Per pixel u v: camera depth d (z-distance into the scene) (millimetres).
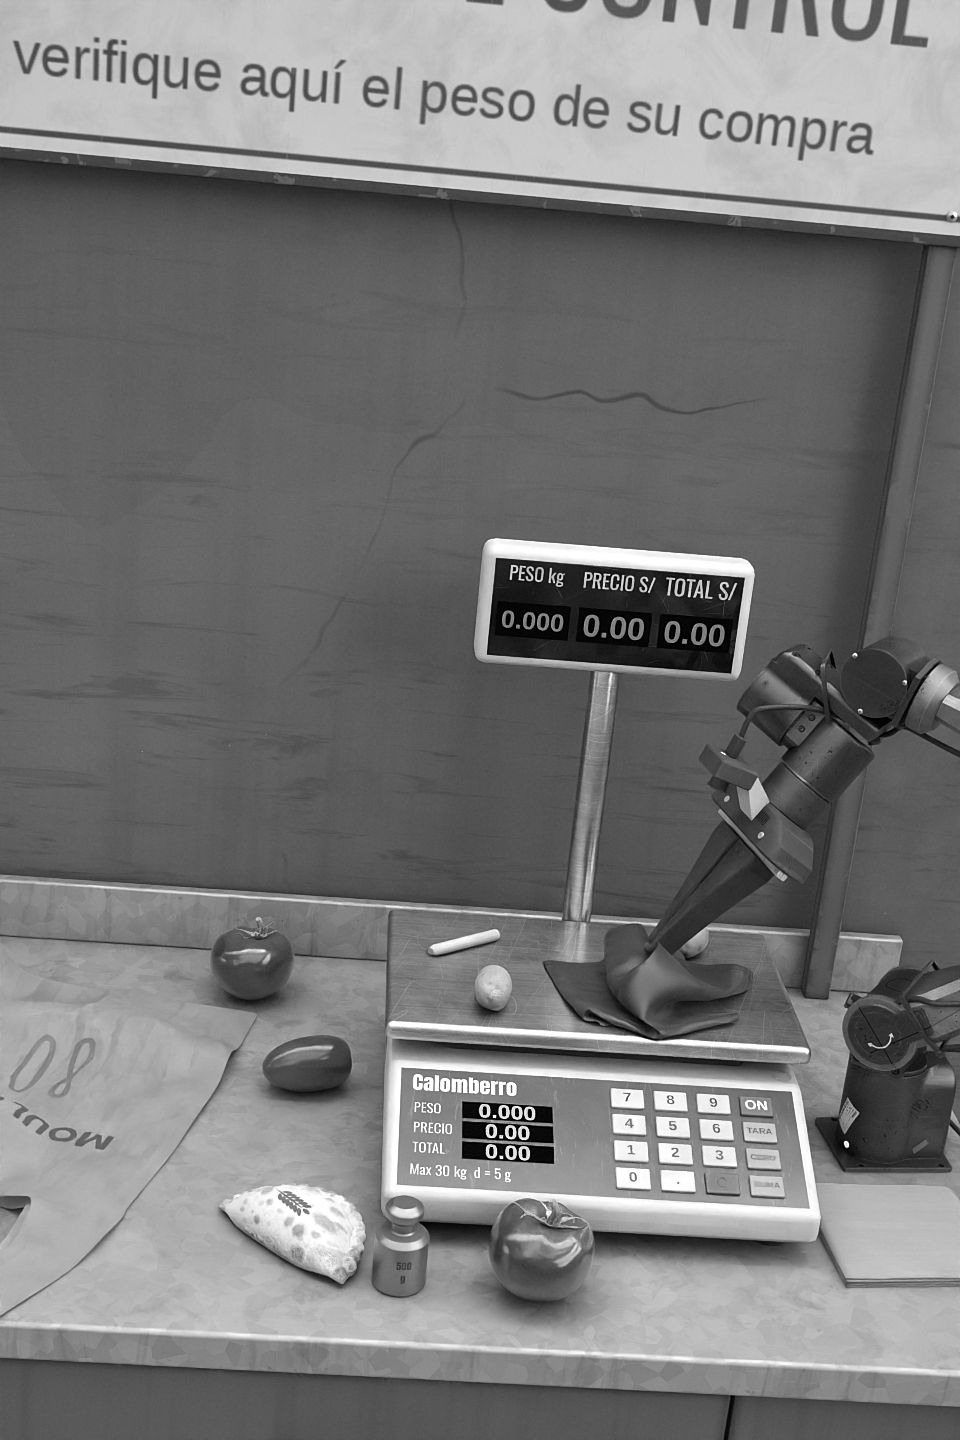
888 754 1770
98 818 1761
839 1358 1292
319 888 1794
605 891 1806
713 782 1471
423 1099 1424
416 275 1605
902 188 1552
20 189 1569
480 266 1605
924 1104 1524
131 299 1603
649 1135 1420
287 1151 1473
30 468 1648
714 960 1602
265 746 1744
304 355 1624
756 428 1661
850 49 1513
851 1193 1466
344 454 1655
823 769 1470
